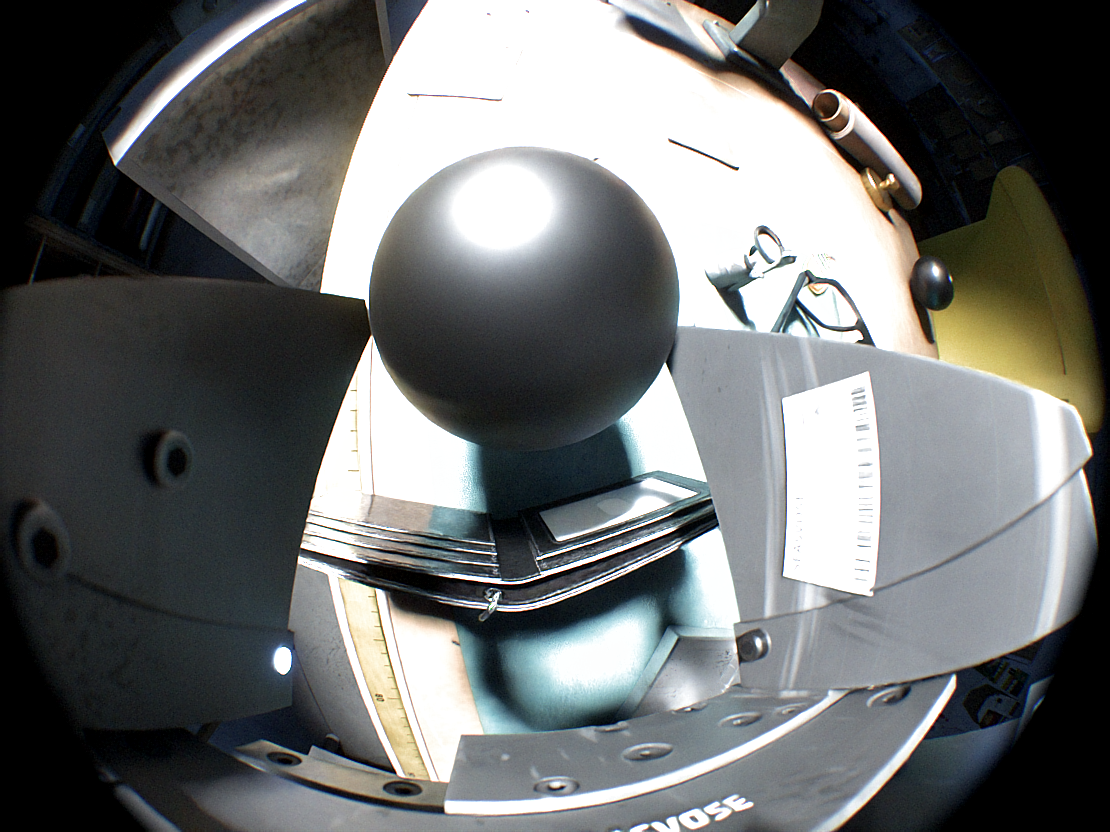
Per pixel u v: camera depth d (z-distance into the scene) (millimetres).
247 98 183
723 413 65
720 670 177
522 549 121
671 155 180
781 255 137
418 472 155
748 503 55
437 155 151
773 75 199
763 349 52
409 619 154
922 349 274
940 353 390
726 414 64
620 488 165
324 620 904
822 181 222
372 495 148
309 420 52
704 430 71
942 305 218
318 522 99
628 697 178
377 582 83
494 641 163
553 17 159
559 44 162
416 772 153
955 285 325
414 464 155
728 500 61
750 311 191
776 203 201
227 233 351
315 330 50
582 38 165
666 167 179
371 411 150
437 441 156
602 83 169
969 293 286
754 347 55
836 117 197
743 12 608
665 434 179
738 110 198
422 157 149
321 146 396
